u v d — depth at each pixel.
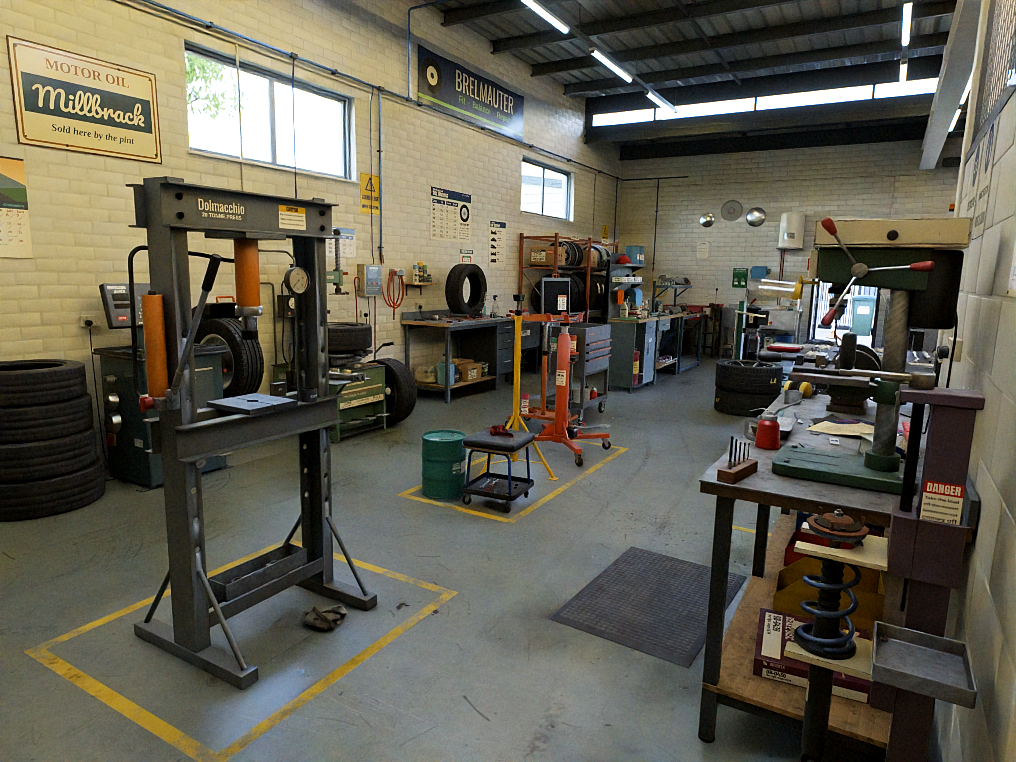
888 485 1.809
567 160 10.489
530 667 2.390
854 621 2.296
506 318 7.962
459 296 7.394
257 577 2.564
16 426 3.570
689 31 7.800
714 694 1.993
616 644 2.551
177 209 2.107
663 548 3.458
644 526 3.754
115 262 4.544
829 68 9.024
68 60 4.160
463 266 7.485
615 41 8.193
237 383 4.622
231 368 4.786
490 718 2.113
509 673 2.352
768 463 2.083
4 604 2.748
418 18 7.033
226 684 2.255
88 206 4.356
